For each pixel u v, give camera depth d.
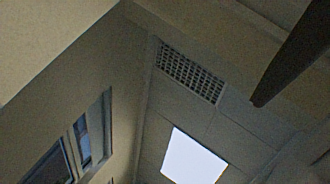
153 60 2.893
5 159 1.853
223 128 2.982
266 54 1.872
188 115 3.168
